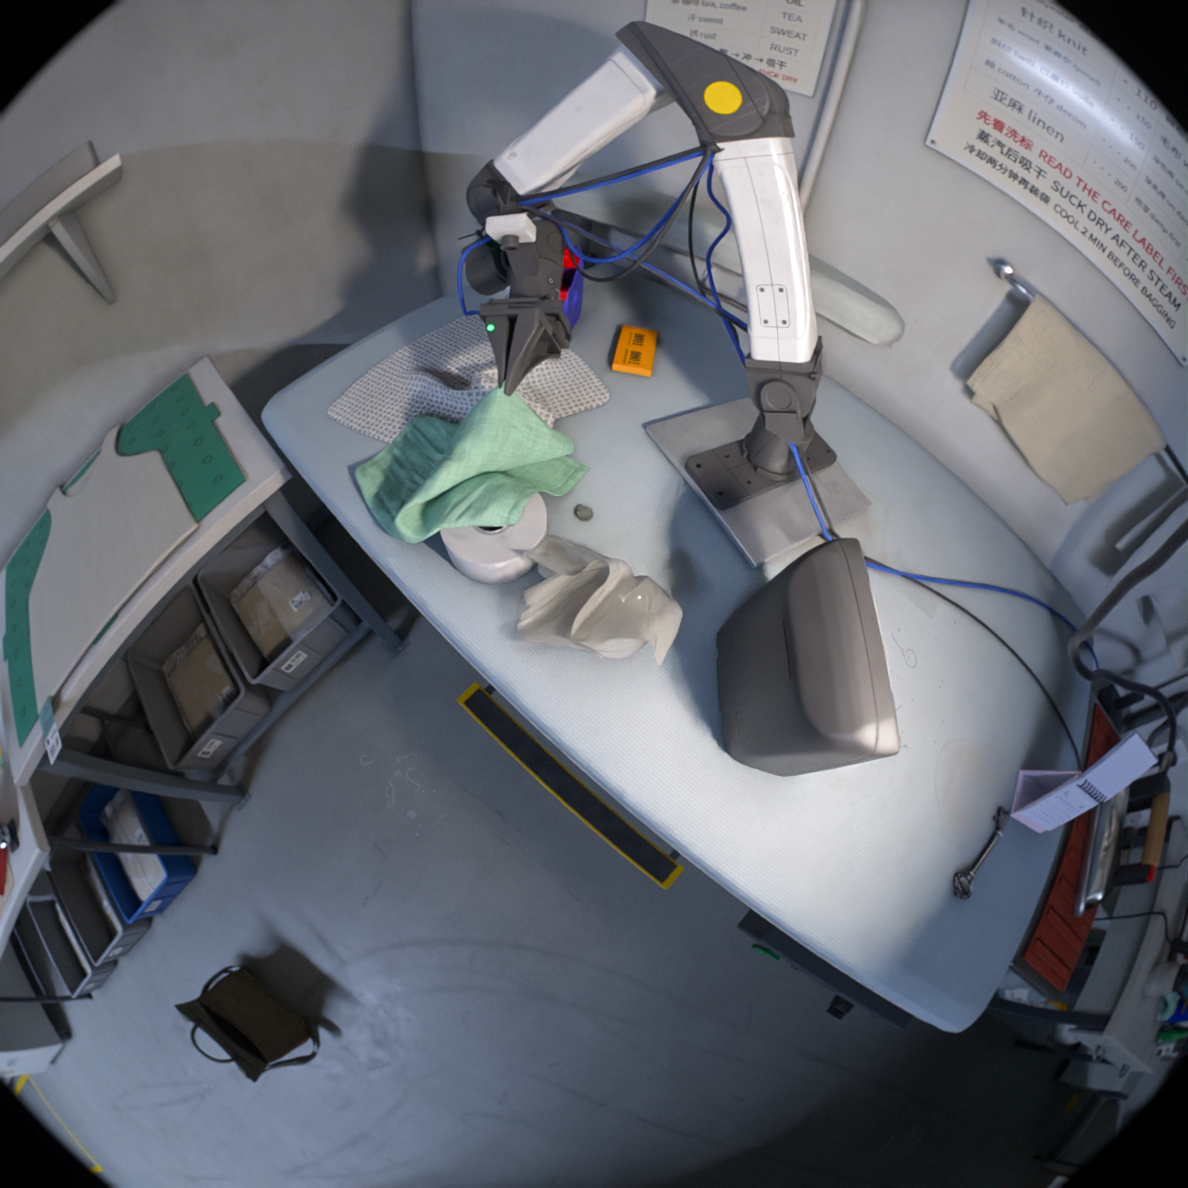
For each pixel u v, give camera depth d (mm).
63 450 530
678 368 563
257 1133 453
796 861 313
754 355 353
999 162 199
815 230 467
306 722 1171
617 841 970
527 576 412
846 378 616
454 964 918
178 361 692
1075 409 298
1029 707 377
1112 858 236
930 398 526
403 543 421
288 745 1134
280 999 779
